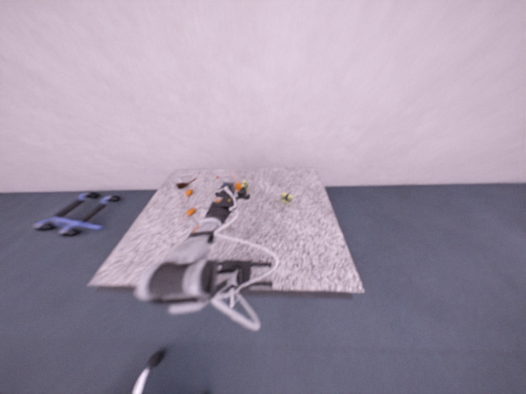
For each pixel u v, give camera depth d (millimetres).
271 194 839
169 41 591
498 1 498
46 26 553
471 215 1433
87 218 1511
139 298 1077
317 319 953
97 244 1394
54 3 503
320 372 802
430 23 545
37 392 797
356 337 889
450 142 1112
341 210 1542
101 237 1444
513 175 1562
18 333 970
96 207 1581
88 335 948
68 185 1794
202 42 594
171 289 187
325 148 1175
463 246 1233
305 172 964
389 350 846
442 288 1039
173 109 865
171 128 993
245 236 665
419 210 1500
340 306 994
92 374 833
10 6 509
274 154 1245
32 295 1121
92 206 1740
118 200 1781
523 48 610
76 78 715
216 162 1352
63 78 715
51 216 1660
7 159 1313
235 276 388
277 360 839
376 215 1481
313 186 869
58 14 526
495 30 561
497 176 1582
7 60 649
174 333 937
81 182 1721
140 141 1106
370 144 1133
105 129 1002
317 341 884
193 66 669
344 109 864
